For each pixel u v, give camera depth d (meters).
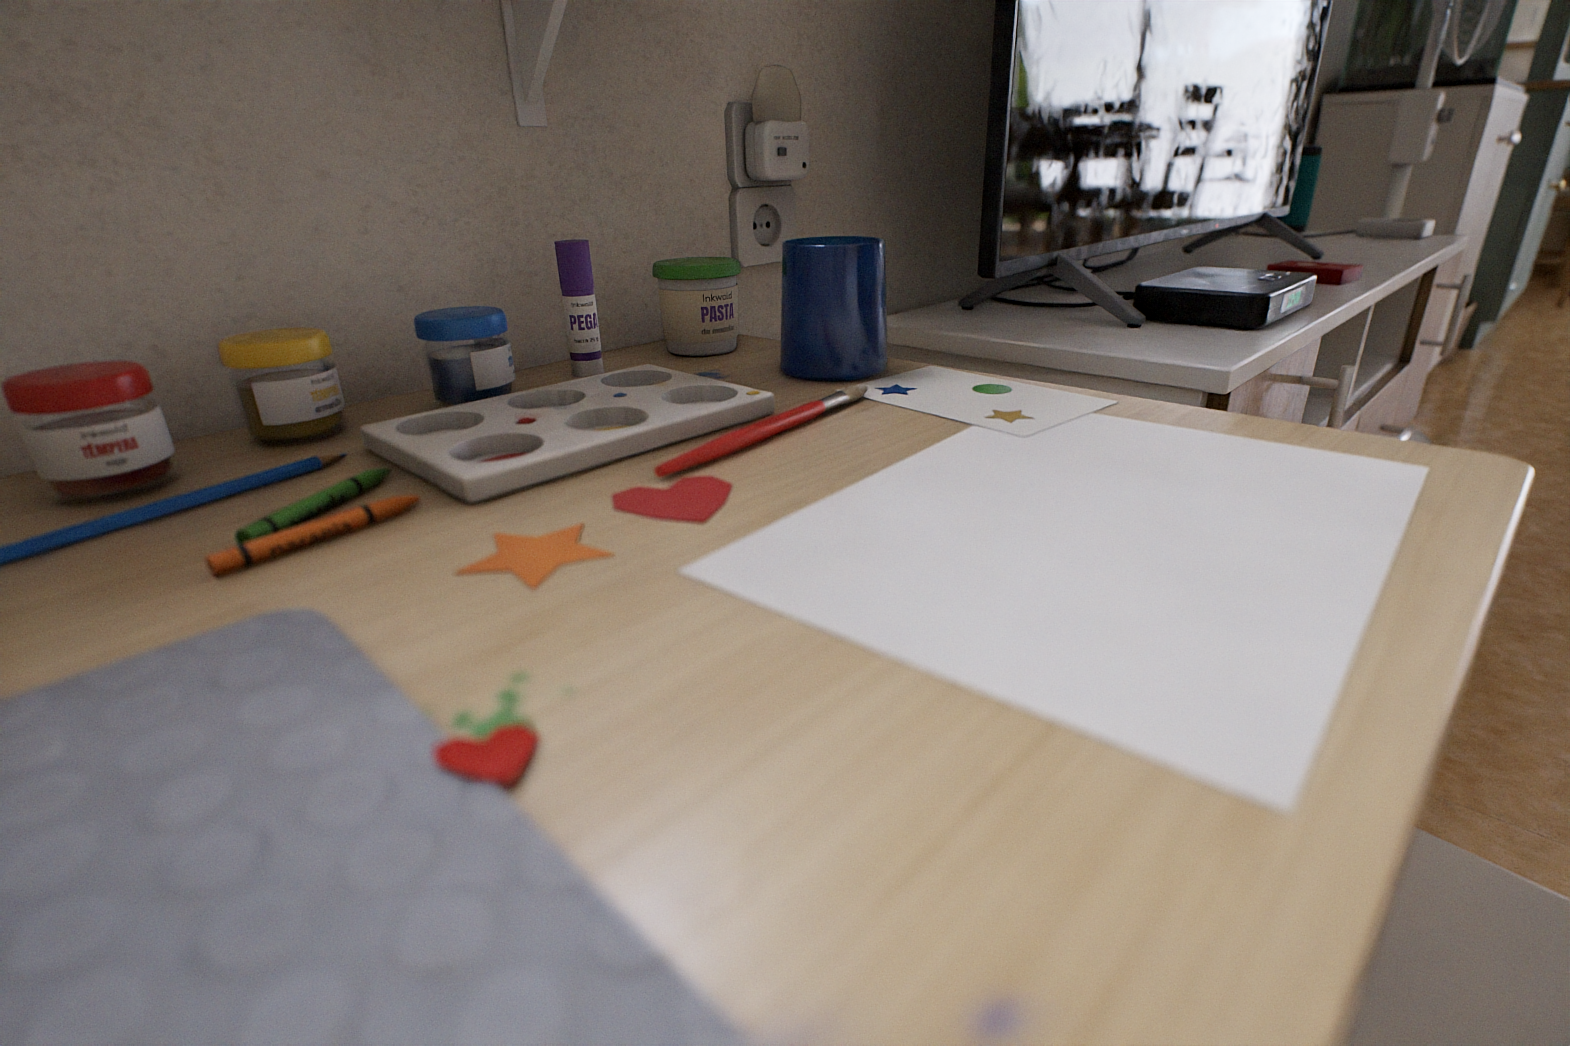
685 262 0.660
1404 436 1.323
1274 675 0.247
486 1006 0.154
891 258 0.986
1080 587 0.300
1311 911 0.171
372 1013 0.153
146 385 0.410
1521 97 2.148
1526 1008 0.382
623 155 0.690
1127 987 0.157
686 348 0.670
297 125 0.519
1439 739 0.221
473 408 0.492
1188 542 0.332
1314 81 1.333
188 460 0.461
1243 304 0.800
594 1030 0.149
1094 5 0.785
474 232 0.617
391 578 0.322
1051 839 0.191
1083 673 0.251
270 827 0.197
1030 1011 0.153
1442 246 1.420
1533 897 0.438
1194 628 0.272
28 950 0.167
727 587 0.307
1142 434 0.459
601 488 0.405
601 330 0.720
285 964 0.163
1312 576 0.303
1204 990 0.156
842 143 0.875
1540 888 0.443
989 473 0.409
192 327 0.507
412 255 0.589
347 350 0.575
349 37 0.527
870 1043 0.148
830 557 0.328
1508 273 2.704
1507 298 2.827
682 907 0.176
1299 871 0.181
